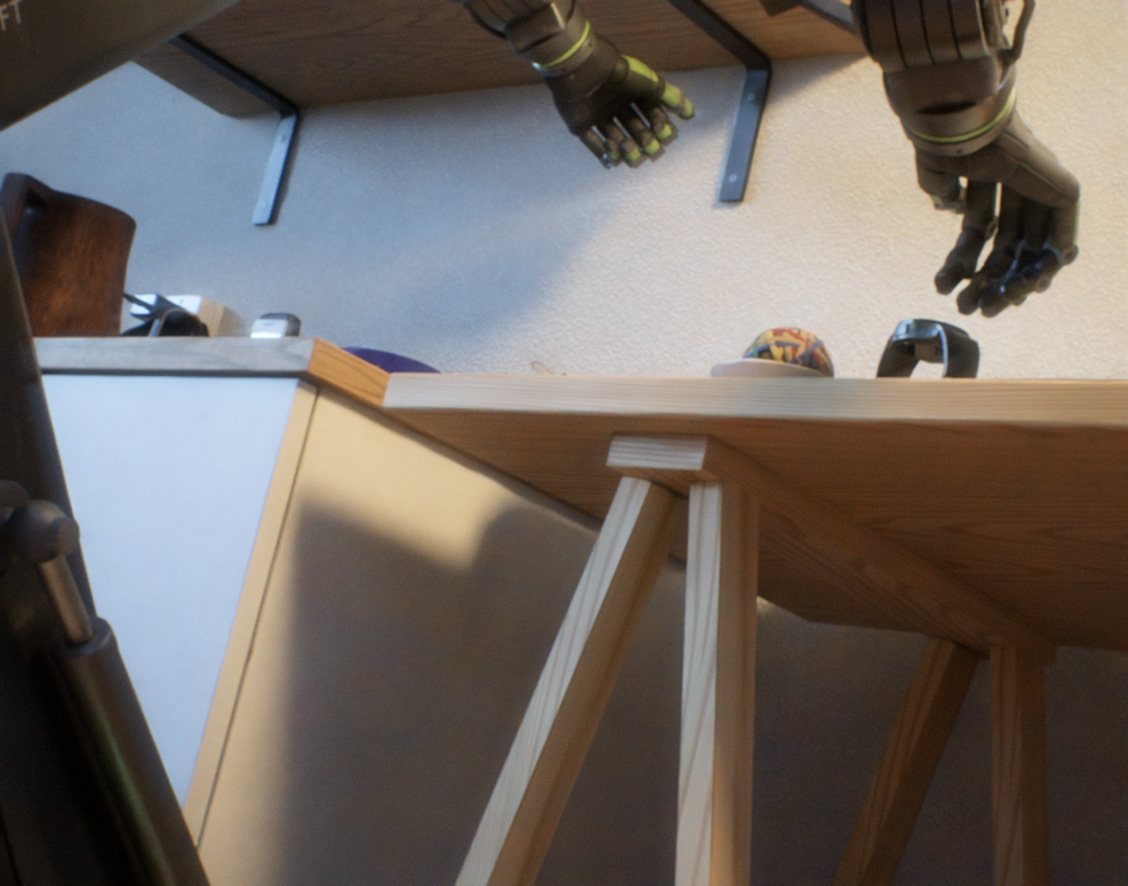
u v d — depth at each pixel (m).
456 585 1.565
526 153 2.198
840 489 1.330
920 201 1.888
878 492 1.316
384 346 2.233
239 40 2.283
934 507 1.321
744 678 1.265
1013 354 1.784
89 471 1.545
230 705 1.407
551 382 1.319
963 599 1.503
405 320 2.227
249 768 1.419
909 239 1.882
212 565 1.436
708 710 1.237
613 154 1.923
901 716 1.601
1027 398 1.118
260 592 1.424
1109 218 1.770
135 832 0.907
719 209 2.022
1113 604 1.465
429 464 1.540
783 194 1.982
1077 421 1.097
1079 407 1.099
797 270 1.945
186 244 2.481
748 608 1.281
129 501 1.508
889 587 1.466
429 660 1.546
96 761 0.906
